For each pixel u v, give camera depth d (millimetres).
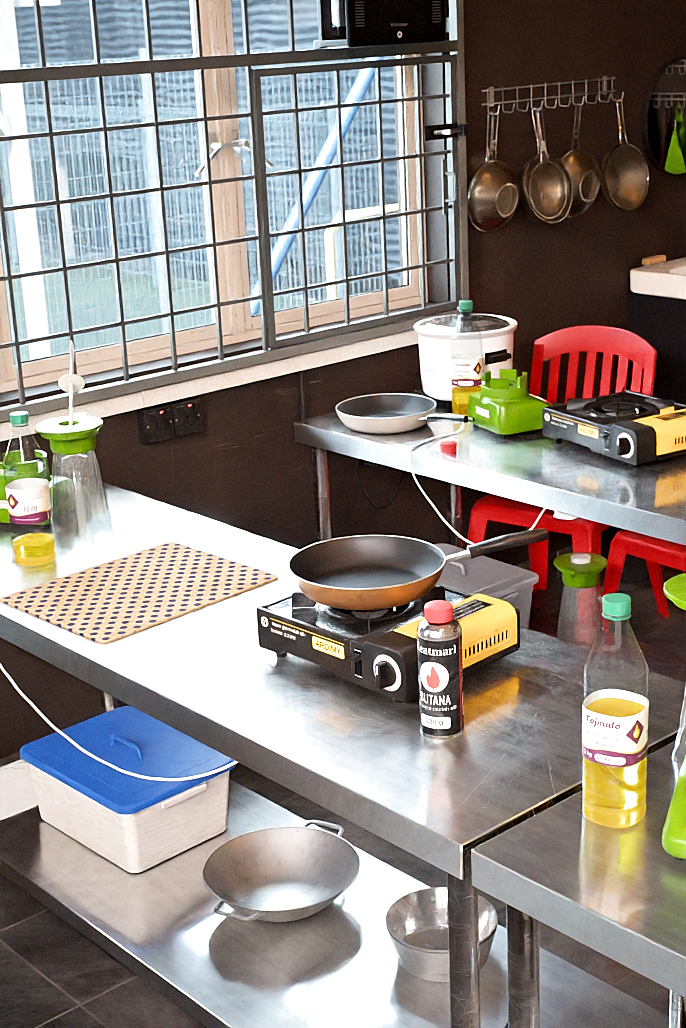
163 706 2442
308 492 4286
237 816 3265
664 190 5059
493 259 4587
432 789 2099
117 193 3633
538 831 1979
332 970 2723
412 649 2322
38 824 3272
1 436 3570
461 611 2451
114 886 3022
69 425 3102
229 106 3942
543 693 2375
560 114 4650
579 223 4812
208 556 3041
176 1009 2963
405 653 2311
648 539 4141
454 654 2203
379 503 4481
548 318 4807
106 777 3099
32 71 3406
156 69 3617
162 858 3094
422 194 4288
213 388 3952
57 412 3657
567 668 2461
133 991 3024
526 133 4569
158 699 2449
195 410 3919
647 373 4470
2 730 3775
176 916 2911
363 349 4272
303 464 4252
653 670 3879
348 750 2222
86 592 2879
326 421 4028
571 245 4808
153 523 3273
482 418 3828
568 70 4634
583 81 4673
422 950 2636
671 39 4924
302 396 4174
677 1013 2483
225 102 3928
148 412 3828
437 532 4672
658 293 4931
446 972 2653
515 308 4696
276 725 2311
